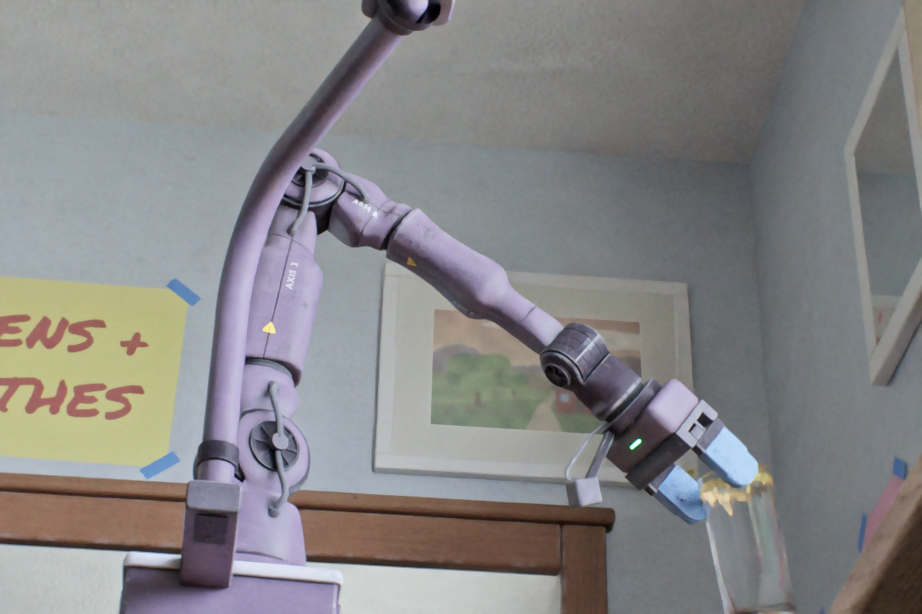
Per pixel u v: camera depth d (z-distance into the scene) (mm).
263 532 1591
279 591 1510
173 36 3440
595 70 3493
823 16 3190
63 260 3461
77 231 3498
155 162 3596
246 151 3628
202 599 1496
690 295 3534
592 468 1754
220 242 3511
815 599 3003
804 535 3098
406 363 3382
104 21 3410
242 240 1518
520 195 3625
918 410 2537
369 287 3484
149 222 3522
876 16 2864
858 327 2857
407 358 3388
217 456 1425
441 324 3432
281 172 1498
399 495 3261
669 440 1753
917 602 1002
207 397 1463
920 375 2538
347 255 3518
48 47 3472
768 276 3480
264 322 1724
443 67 3496
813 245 3162
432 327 3427
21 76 3541
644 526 3268
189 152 3615
